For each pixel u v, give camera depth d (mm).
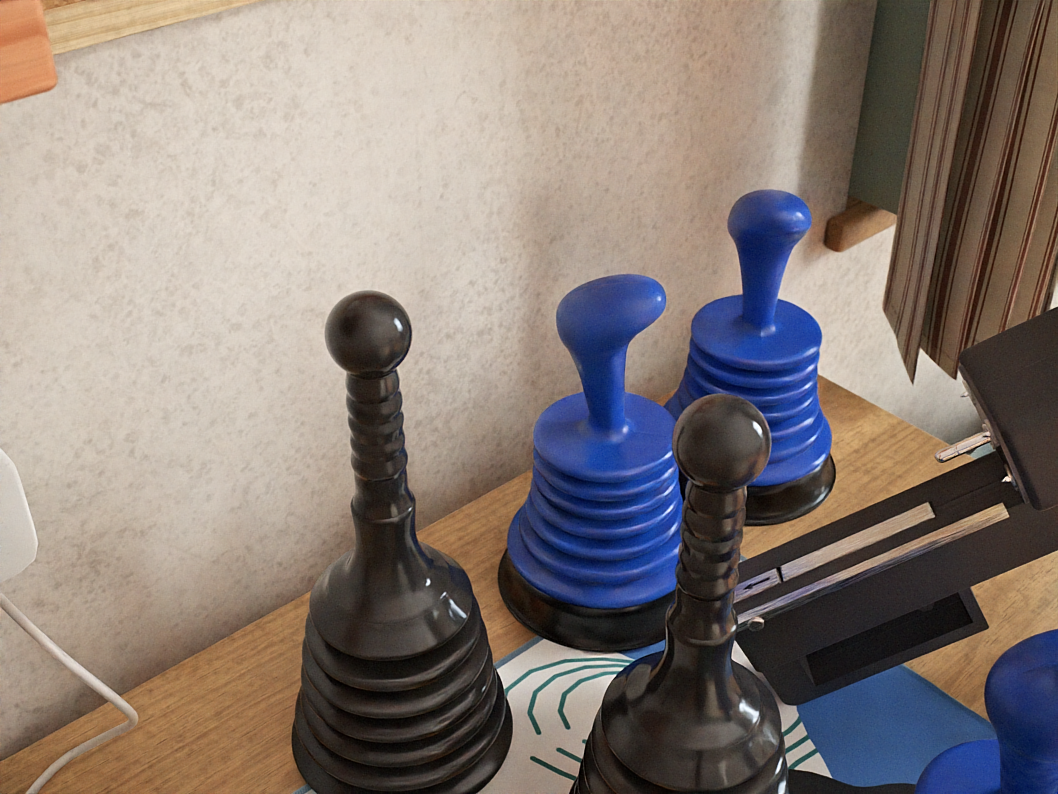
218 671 794
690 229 1021
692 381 908
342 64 729
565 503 779
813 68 1035
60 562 751
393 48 748
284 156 730
